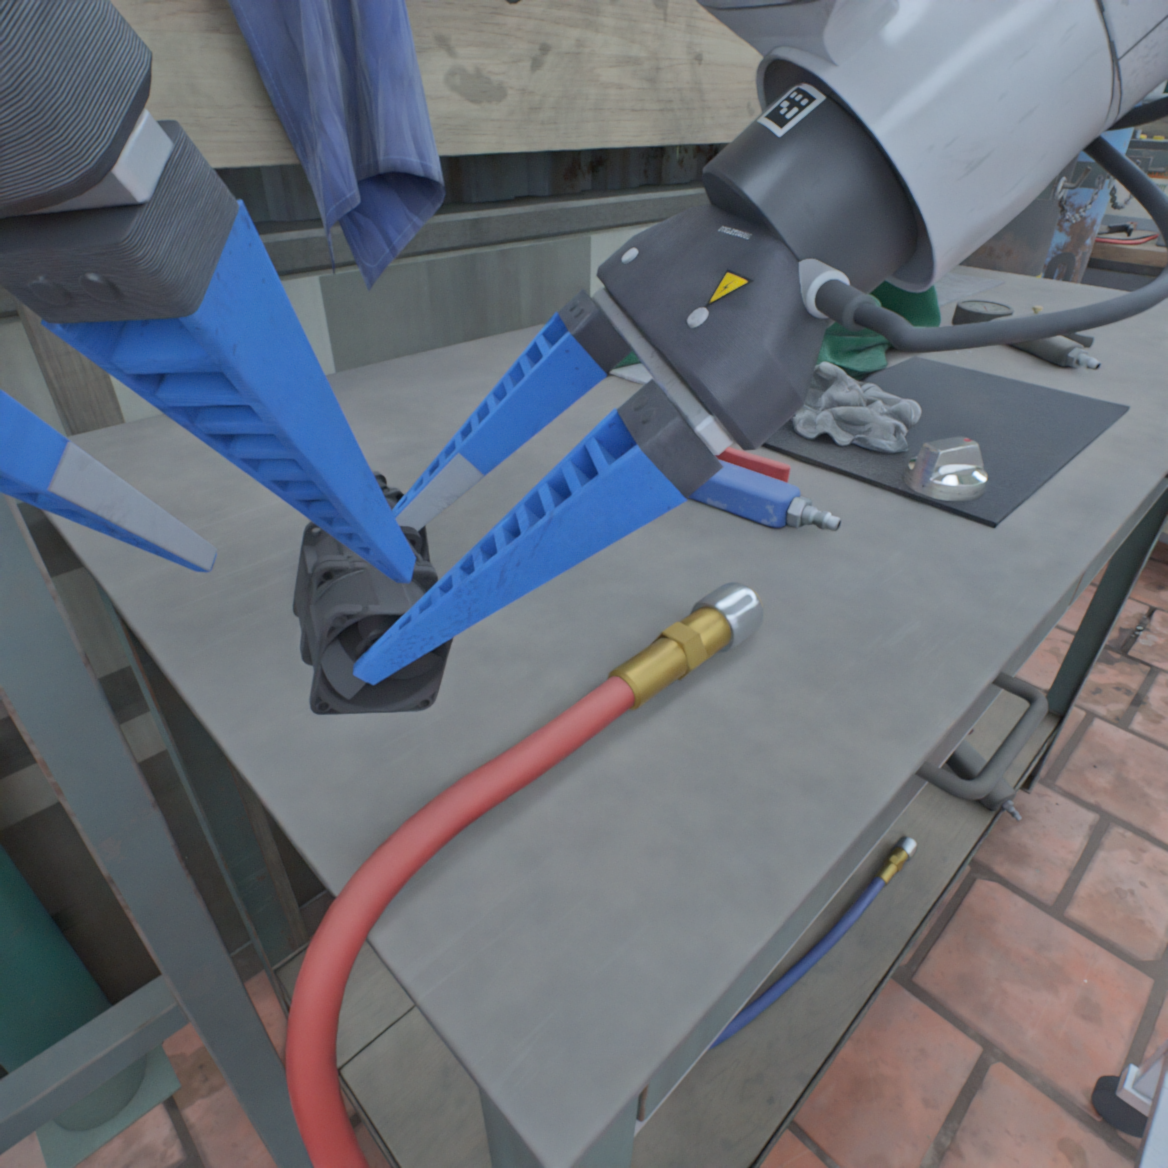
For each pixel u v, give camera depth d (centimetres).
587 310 24.1
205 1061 96.9
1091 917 115.3
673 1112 78.8
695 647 31.8
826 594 38.8
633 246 23.6
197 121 53.6
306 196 81.0
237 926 107.5
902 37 16.1
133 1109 91.5
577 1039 20.4
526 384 24.7
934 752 45.5
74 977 81.5
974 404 62.0
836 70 16.6
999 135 16.5
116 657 79.2
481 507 46.6
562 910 23.7
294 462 13.8
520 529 19.3
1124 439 57.2
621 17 75.2
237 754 29.1
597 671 33.5
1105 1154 88.9
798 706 31.7
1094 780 138.8
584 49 73.7
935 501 46.9
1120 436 57.7
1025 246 118.0
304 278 77.1
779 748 29.7
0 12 6.5
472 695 32.1
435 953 22.4
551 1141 18.4
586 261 103.1
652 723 30.8
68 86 7.1
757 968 35.1
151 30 49.6
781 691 32.5
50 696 36.9
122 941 94.4
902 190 17.8
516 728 30.4
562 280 101.5
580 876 24.7
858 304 16.1
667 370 19.5
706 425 17.1
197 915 49.3
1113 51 16.3
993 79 15.9
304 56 53.4
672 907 23.8
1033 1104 93.5
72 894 86.8
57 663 36.5
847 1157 88.7
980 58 15.8
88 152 7.3
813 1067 82.6
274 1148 66.4
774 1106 79.3
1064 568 41.2
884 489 49.1
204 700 31.6
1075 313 15.1
